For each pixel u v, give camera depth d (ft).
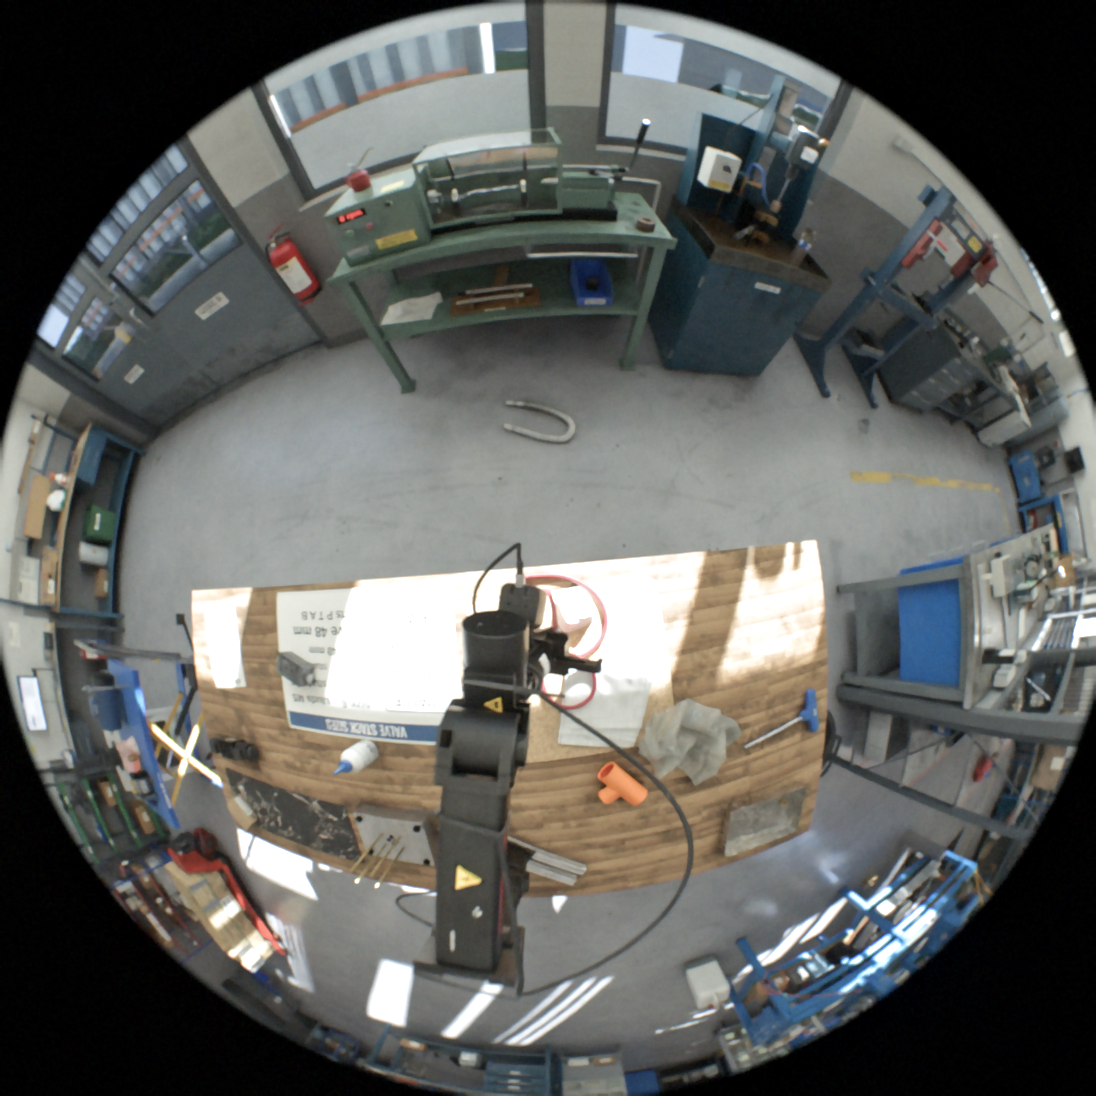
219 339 4.220
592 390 5.333
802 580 1.971
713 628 1.929
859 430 5.303
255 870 3.530
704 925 3.531
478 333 5.597
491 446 5.162
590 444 5.156
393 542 4.914
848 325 3.996
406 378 5.082
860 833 3.709
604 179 2.216
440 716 1.842
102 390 2.674
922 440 5.351
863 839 3.652
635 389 5.341
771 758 1.762
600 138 2.229
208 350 4.313
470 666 0.946
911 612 3.100
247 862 3.560
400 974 3.057
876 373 5.629
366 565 4.856
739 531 4.914
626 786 1.647
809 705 1.770
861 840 3.654
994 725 1.094
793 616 1.931
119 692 1.951
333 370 5.551
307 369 5.599
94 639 3.392
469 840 0.632
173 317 2.827
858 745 3.727
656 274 3.314
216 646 1.891
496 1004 2.874
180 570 4.850
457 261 4.317
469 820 0.663
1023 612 1.714
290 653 1.851
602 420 5.231
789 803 1.674
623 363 5.323
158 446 5.531
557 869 1.636
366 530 4.951
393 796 1.740
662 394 5.328
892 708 3.008
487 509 4.988
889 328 4.551
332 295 4.279
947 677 2.233
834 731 3.820
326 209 2.480
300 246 2.946
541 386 5.351
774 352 4.547
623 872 1.630
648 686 1.844
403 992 2.795
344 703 1.844
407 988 2.879
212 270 2.524
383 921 3.553
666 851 1.656
